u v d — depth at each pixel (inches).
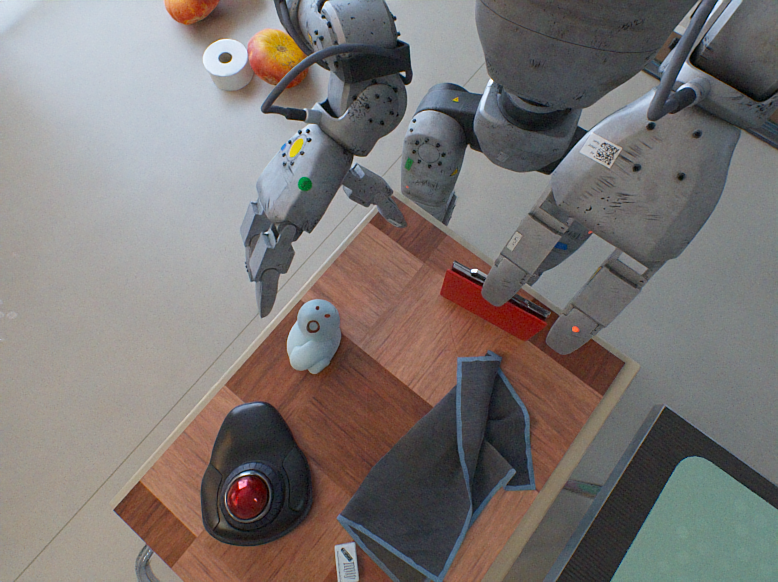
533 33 19.90
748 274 55.69
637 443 21.60
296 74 13.94
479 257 23.03
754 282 55.42
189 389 52.35
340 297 22.43
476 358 21.30
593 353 21.62
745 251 56.49
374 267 22.83
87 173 59.89
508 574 47.17
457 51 64.81
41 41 65.56
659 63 62.88
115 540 48.25
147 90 63.30
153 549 19.50
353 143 16.04
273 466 19.67
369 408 20.99
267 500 18.59
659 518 20.44
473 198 58.64
